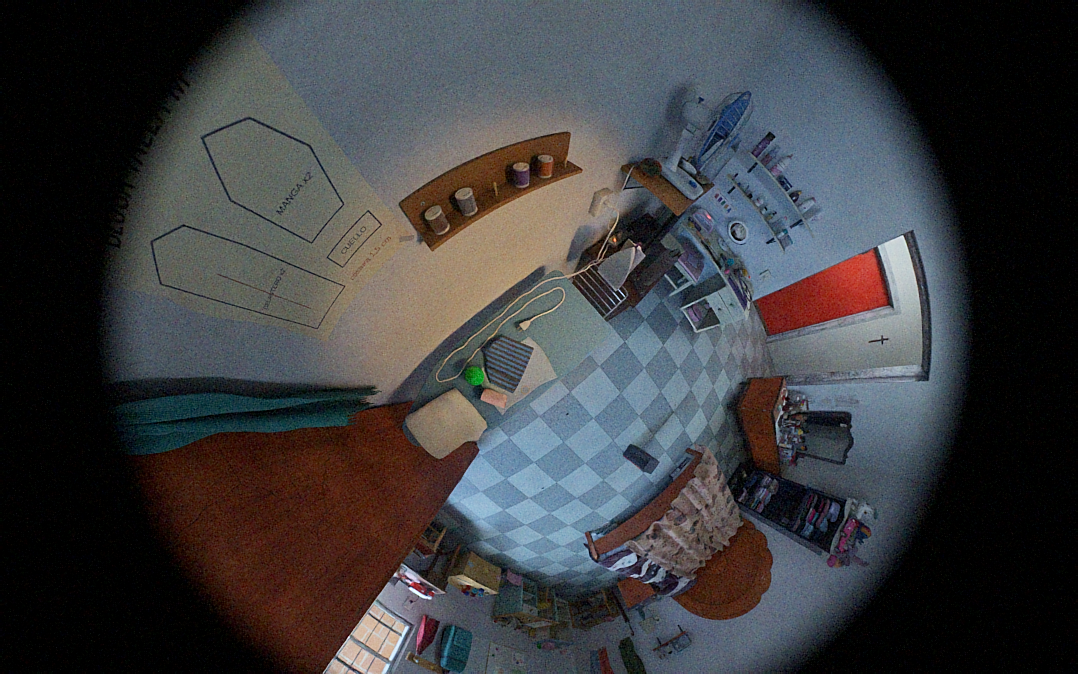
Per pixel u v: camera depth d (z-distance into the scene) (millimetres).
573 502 1256
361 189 134
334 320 245
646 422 1426
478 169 238
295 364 185
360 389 470
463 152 200
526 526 1176
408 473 543
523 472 1333
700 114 165
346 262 199
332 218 127
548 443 1396
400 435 697
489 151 225
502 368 680
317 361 249
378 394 642
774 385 860
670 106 211
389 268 294
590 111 210
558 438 1406
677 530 657
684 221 1009
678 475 1181
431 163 183
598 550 818
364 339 367
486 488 1282
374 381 545
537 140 237
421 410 614
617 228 1069
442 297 518
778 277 642
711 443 1331
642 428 1415
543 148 263
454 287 524
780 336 1287
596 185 511
